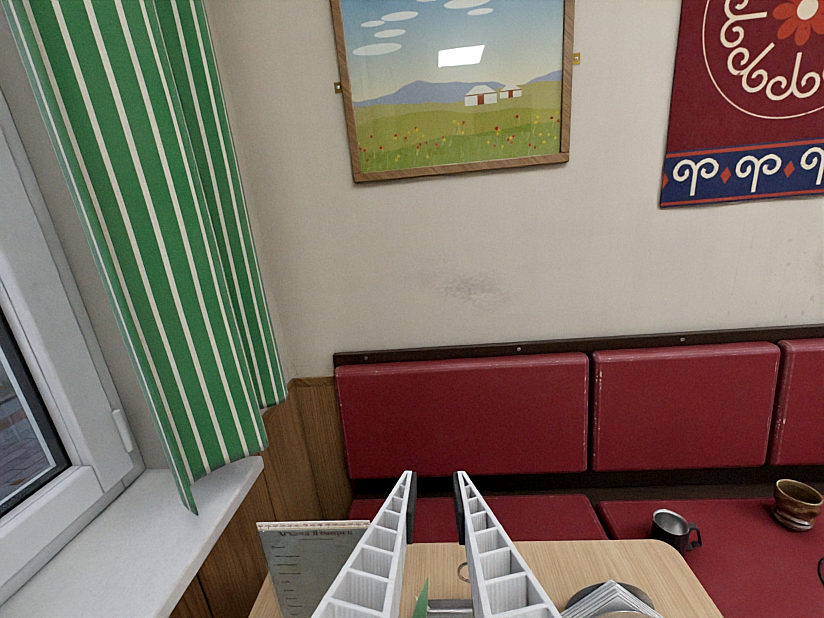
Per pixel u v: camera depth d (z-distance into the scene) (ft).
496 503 3.347
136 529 1.837
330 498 3.978
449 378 3.189
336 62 2.717
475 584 0.275
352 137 2.826
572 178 2.870
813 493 2.809
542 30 2.567
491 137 2.794
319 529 1.472
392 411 3.296
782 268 2.989
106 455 1.944
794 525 2.797
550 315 3.222
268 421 3.002
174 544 1.732
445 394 3.226
